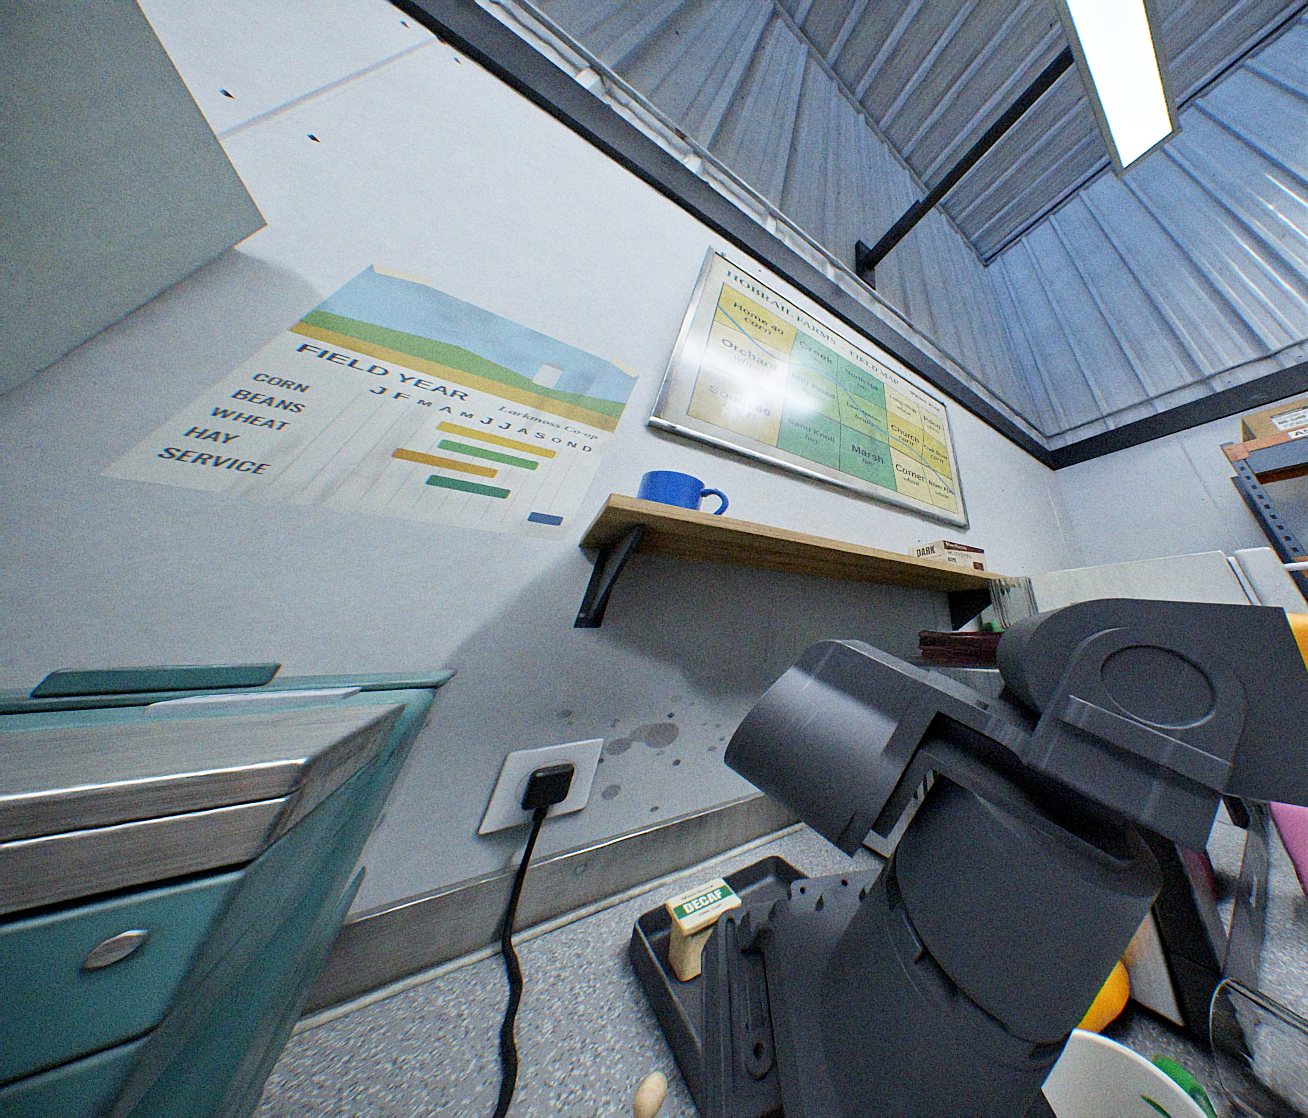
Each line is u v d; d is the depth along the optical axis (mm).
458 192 545
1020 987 80
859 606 769
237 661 296
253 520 325
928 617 909
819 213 1385
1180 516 1740
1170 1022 250
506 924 317
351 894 221
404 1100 211
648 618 501
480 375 477
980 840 92
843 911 135
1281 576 628
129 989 69
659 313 709
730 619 576
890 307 1402
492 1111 206
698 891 328
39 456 274
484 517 428
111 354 310
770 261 998
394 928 289
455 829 335
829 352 1042
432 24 609
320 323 398
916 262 1986
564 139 714
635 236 741
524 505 457
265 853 88
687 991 272
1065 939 80
